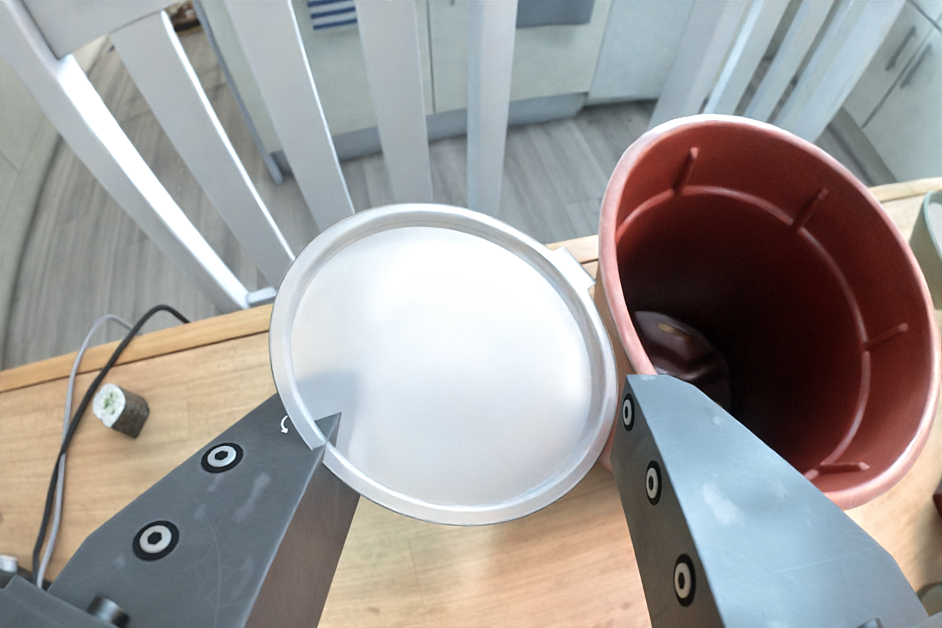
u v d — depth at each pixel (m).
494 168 0.508
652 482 0.073
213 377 0.284
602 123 1.420
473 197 0.565
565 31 1.057
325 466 0.075
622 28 1.083
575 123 1.417
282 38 0.311
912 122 1.036
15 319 1.119
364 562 0.236
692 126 0.166
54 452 0.253
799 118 0.623
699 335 0.292
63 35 0.222
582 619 0.219
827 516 0.053
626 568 0.231
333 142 1.276
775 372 0.229
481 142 0.465
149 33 0.260
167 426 0.268
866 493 0.100
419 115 0.430
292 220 1.253
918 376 0.123
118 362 0.290
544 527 0.244
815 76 0.491
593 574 0.231
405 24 0.335
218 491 0.065
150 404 0.274
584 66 1.181
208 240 1.230
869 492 0.100
